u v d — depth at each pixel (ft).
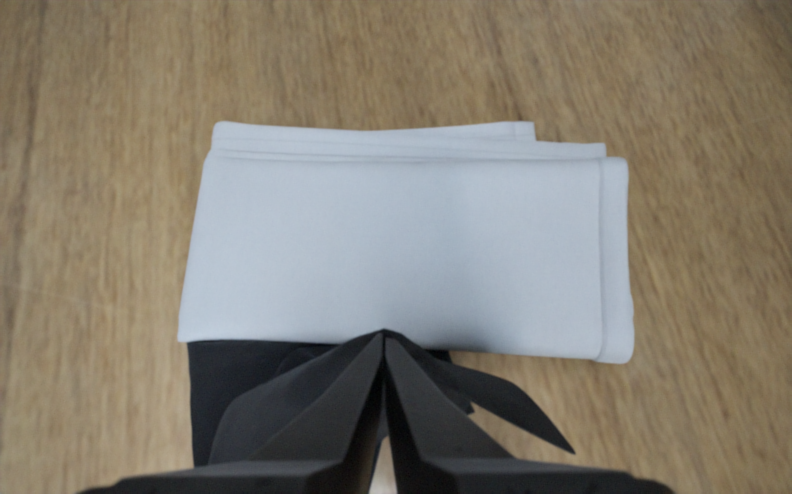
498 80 0.962
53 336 0.749
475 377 0.481
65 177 0.839
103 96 0.898
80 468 0.690
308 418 0.255
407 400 0.279
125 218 0.821
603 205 0.608
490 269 0.626
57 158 0.851
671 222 0.878
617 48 1.008
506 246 0.632
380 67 0.957
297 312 0.653
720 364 0.794
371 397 0.305
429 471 0.202
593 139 0.928
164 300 0.778
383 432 0.567
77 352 0.743
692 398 0.773
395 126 0.913
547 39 1.005
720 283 0.843
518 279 0.612
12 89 0.892
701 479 0.733
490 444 0.234
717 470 0.739
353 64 0.955
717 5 1.065
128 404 0.722
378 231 0.673
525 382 0.767
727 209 0.893
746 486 0.733
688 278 0.842
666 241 0.864
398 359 0.342
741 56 1.020
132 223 0.818
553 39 1.006
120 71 0.919
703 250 0.862
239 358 0.711
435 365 0.385
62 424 0.708
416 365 0.332
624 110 0.955
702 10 1.058
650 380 0.779
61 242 0.800
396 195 0.665
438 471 0.184
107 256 0.797
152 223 0.820
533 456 0.730
